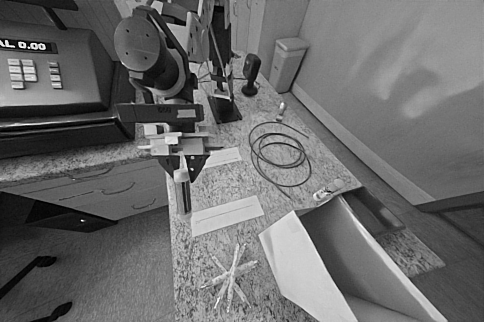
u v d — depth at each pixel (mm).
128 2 1542
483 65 930
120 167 630
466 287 1011
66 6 506
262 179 487
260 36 1778
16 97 436
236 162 522
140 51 186
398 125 1233
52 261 967
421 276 1017
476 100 960
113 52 780
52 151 511
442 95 1041
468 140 1005
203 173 491
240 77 868
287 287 283
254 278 341
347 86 1498
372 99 1342
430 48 1051
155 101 703
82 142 498
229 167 509
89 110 474
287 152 558
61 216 798
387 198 1300
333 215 218
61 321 852
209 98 721
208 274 342
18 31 499
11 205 1168
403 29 1133
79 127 460
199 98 735
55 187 618
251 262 345
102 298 891
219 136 592
